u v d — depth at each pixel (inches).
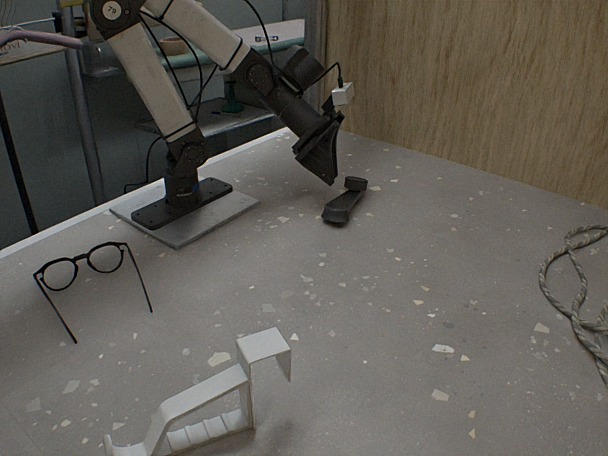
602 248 31.87
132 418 19.95
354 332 24.88
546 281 28.65
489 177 41.31
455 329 25.08
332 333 24.80
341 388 21.72
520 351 23.64
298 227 33.68
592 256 31.01
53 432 19.04
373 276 29.00
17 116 65.97
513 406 20.70
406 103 44.55
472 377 22.23
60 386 21.20
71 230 32.85
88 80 66.67
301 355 23.45
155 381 21.78
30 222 64.85
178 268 29.36
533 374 22.29
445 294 27.59
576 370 22.41
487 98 39.53
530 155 39.18
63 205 77.18
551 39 34.34
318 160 34.43
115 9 25.77
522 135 38.93
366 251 31.27
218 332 24.71
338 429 19.81
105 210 35.32
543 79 35.99
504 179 41.05
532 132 38.28
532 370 22.52
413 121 44.88
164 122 30.95
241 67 30.92
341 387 21.77
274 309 26.33
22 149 68.29
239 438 19.34
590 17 31.92
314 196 37.64
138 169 87.36
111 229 33.06
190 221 33.44
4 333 23.93
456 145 43.14
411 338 24.52
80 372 22.01
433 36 40.19
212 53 30.03
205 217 33.94
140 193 37.96
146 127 71.27
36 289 27.19
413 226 34.03
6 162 66.89
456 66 40.06
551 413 20.27
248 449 18.90
